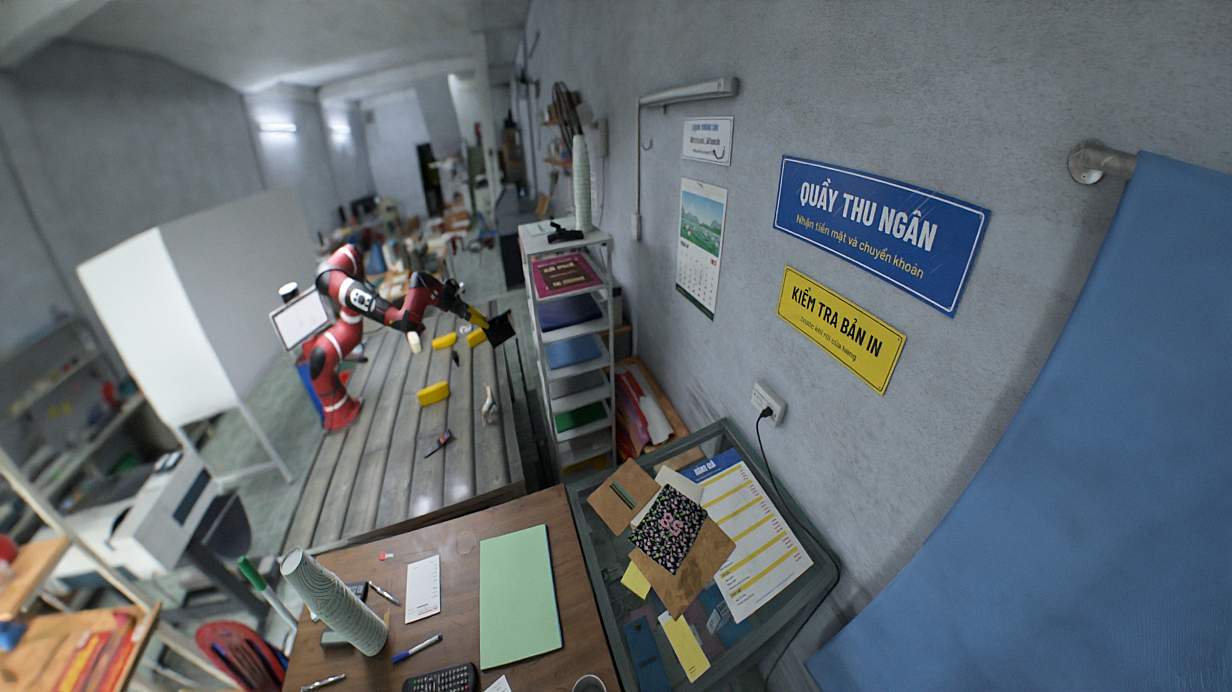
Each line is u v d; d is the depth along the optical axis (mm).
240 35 2099
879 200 496
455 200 8439
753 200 850
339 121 6402
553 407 1480
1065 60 166
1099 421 168
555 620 651
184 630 875
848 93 503
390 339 1877
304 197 4903
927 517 468
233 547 1118
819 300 691
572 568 758
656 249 1519
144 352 982
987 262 330
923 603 415
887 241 498
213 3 1489
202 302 1184
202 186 2398
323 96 5276
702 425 1374
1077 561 180
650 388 1746
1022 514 260
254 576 438
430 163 11011
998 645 269
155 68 1498
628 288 1986
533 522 860
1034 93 214
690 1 876
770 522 820
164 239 912
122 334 869
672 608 669
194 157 2231
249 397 2615
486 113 4968
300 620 554
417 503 978
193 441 1821
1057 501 215
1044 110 208
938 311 424
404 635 592
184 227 1048
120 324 849
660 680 549
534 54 3929
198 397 1263
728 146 892
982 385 359
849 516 670
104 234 1162
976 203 330
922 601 417
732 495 904
